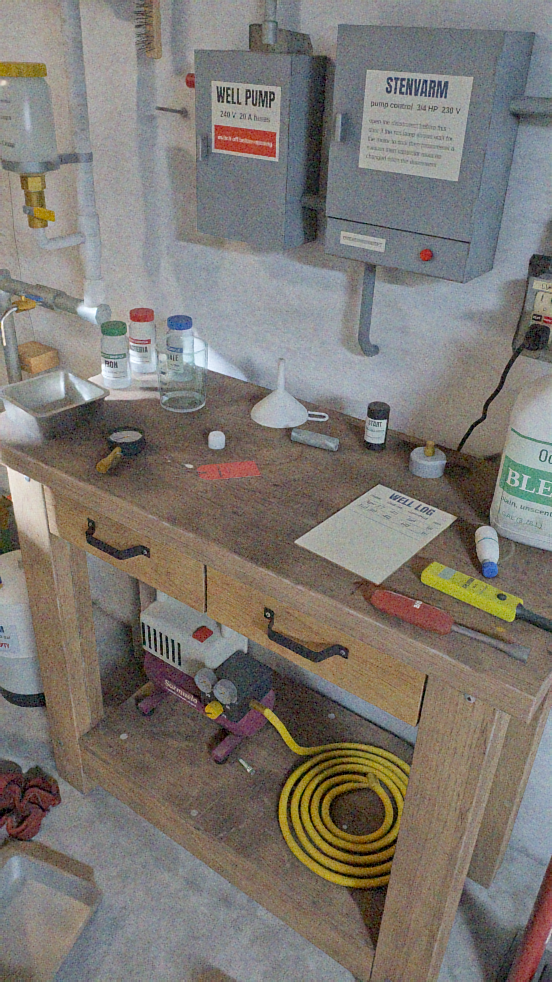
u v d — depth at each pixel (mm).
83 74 1311
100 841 1555
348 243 1130
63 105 1481
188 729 1583
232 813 1418
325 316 1321
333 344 1339
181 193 1403
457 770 938
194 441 1223
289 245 1221
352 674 982
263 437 1244
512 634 856
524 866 1543
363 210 1091
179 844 1472
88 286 1486
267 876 1319
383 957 1204
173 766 1502
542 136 1012
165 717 1608
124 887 1474
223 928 1414
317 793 1445
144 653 2014
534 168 1034
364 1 1078
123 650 2029
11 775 1622
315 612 915
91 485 1096
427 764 965
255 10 1178
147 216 1476
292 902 1307
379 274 1233
